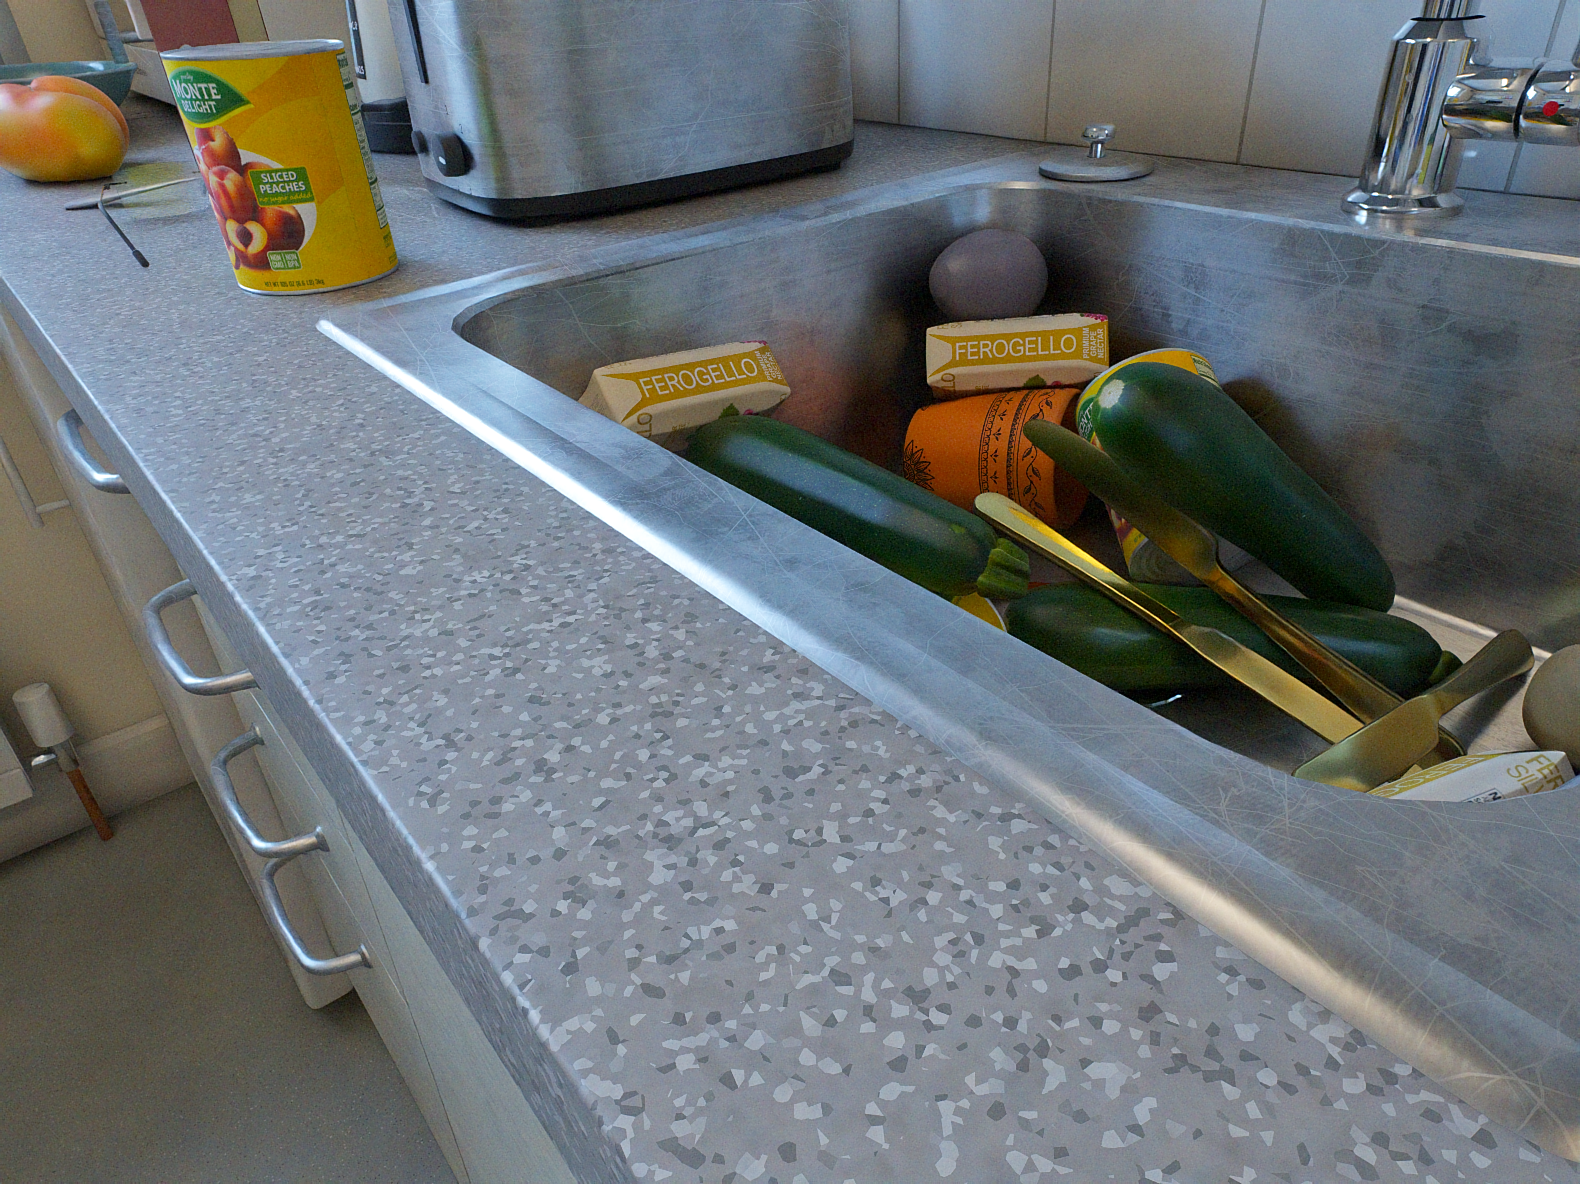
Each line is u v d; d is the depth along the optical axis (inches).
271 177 19.36
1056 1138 5.64
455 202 25.63
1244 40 24.98
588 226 24.28
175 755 62.77
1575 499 18.82
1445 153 20.11
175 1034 49.12
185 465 13.75
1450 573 20.77
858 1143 5.66
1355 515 21.86
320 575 11.14
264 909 46.28
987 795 7.84
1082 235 24.90
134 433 14.76
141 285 21.47
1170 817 7.36
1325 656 17.62
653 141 24.70
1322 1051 5.99
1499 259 18.62
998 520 20.00
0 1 42.12
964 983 6.47
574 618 10.19
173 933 54.16
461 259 22.23
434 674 9.51
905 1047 6.12
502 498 12.50
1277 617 18.04
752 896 7.13
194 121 19.12
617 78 23.70
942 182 25.97
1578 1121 5.49
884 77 33.95
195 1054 48.17
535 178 23.81
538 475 12.95
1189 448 17.11
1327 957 6.33
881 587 10.20
